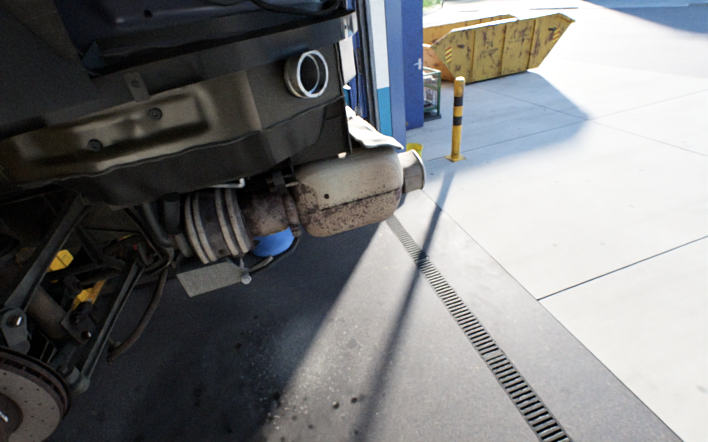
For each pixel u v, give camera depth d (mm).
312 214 761
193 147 489
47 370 585
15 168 468
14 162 462
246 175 679
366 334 2174
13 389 546
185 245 717
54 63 255
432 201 3404
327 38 405
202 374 2090
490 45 6672
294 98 547
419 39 4507
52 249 665
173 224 659
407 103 4976
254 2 344
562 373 1772
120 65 297
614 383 1687
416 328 2157
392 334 2145
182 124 479
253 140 521
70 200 712
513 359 1881
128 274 855
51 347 811
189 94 456
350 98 4758
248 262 2993
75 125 438
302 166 727
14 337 566
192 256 751
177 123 477
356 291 2509
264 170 684
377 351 2057
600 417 1569
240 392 1953
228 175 555
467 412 1682
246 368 2084
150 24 315
